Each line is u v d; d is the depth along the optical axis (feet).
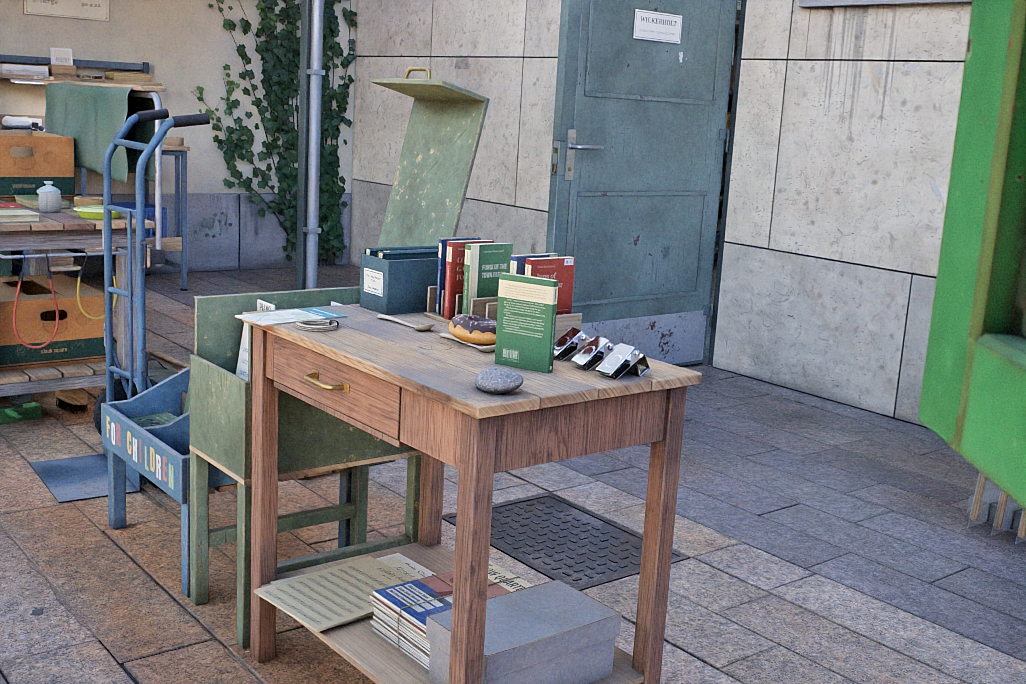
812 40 16.300
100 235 12.635
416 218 8.973
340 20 25.716
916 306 15.344
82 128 14.193
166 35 23.312
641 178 16.633
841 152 16.074
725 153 31.761
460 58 22.945
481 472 5.751
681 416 6.634
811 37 16.309
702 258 17.885
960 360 1.287
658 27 16.235
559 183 15.591
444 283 7.722
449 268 7.529
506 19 21.694
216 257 24.888
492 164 22.408
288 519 9.177
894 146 15.403
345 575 7.980
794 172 16.740
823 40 16.154
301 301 8.932
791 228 16.868
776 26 16.777
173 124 10.678
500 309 6.435
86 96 13.918
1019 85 1.200
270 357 7.478
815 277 16.606
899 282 15.521
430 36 23.701
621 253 16.659
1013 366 1.143
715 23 17.040
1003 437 1.157
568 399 5.948
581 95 15.545
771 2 16.810
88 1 22.181
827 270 16.431
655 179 16.832
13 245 12.072
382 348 6.727
